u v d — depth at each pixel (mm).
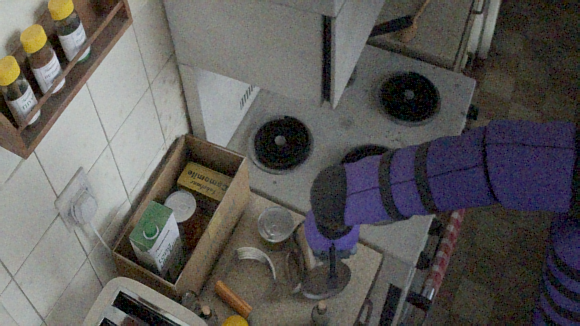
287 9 801
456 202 481
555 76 1846
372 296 1154
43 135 807
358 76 1261
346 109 1227
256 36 895
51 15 795
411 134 1112
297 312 1022
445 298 1675
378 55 1266
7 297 976
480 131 448
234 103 1284
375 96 1207
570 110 1743
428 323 1664
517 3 2115
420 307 1060
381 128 1157
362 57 1285
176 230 1076
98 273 1172
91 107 969
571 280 419
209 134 1236
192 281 1081
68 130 944
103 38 860
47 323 1094
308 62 845
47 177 949
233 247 1161
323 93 881
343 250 831
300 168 1202
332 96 859
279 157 1225
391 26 1146
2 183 881
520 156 403
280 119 1279
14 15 780
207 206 1193
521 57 1972
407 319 1526
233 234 1178
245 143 1308
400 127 1135
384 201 553
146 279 1085
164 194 1219
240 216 1184
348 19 793
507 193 422
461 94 1099
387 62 1242
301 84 893
